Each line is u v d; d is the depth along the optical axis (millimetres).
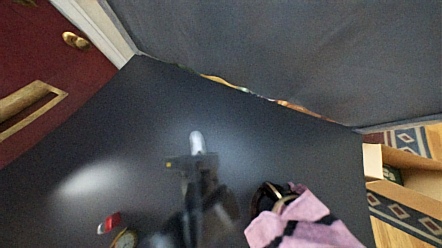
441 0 273
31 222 437
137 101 603
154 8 466
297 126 562
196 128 554
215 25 426
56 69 639
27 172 488
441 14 286
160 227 172
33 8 554
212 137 539
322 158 511
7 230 433
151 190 460
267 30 377
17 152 655
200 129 552
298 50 378
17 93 583
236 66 526
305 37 346
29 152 513
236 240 411
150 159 501
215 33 451
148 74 666
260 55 453
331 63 391
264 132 550
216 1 369
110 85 635
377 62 362
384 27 307
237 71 548
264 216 303
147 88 632
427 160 1117
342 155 517
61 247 413
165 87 636
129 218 431
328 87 465
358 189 474
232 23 400
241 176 481
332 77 428
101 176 478
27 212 446
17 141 640
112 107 589
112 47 779
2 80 552
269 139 538
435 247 1167
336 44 342
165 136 538
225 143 529
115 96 612
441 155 1420
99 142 526
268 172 487
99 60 765
